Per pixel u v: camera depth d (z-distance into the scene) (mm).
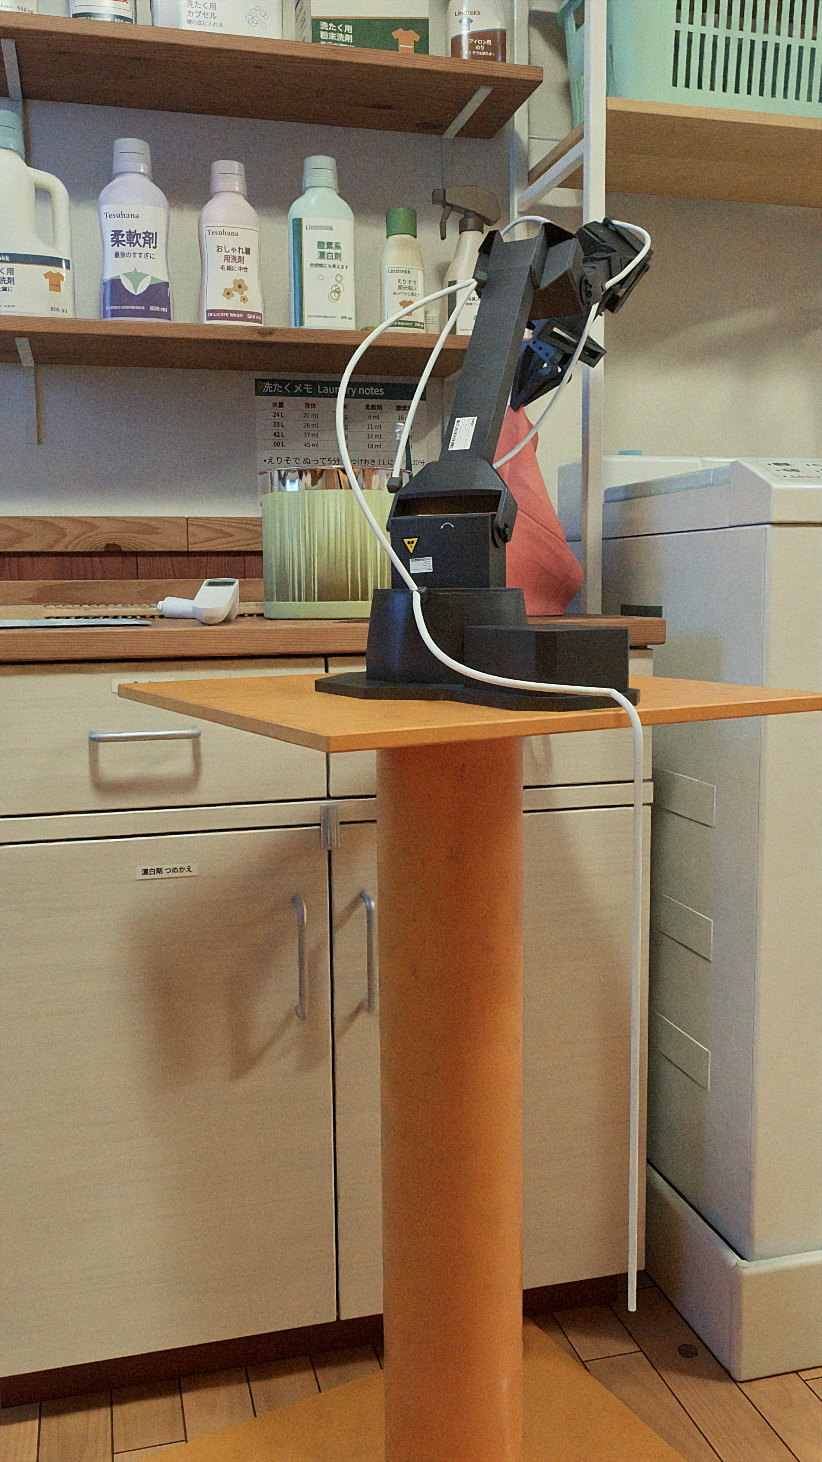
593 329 1522
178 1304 1286
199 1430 1274
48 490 1698
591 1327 1443
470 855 946
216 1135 1276
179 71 1549
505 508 950
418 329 1650
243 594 1761
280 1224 1306
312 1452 1222
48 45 1471
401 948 970
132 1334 1277
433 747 936
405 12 1589
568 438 1886
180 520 1731
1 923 1196
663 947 1532
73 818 1202
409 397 1812
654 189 1802
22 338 1492
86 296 1682
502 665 846
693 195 1832
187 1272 1285
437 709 827
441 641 923
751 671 1302
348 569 1367
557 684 810
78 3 1502
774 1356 1344
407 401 1812
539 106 1816
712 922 1406
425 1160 979
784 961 1320
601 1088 1388
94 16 1504
